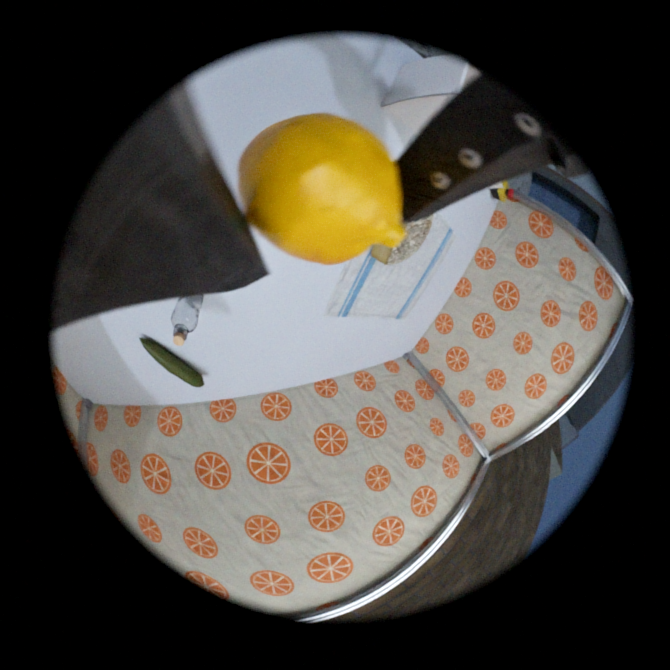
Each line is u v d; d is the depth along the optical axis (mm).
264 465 300
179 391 279
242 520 161
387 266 352
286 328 337
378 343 585
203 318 224
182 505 106
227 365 318
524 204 257
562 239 164
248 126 78
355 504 278
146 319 152
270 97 53
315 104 81
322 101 79
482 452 447
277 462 319
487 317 504
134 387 180
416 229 252
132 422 159
